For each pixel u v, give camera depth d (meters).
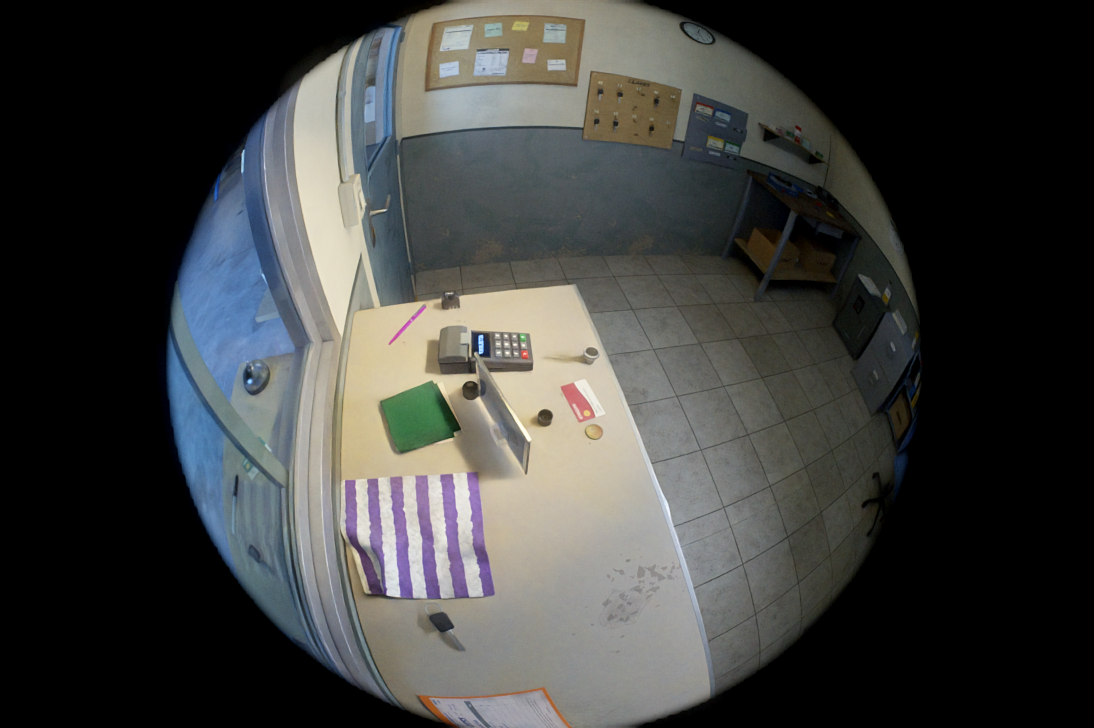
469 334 0.726
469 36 1.197
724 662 0.973
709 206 2.476
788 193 2.032
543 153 1.967
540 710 0.329
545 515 0.576
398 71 1.157
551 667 0.401
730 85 1.588
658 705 0.318
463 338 0.716
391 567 0.470
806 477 1.636
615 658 0.413
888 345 1.673
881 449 1.726
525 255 2.543
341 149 0.607
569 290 0.922
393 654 0.377
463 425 0.669
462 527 0.545
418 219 2.120
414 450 0.628
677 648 0.417
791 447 1.765
